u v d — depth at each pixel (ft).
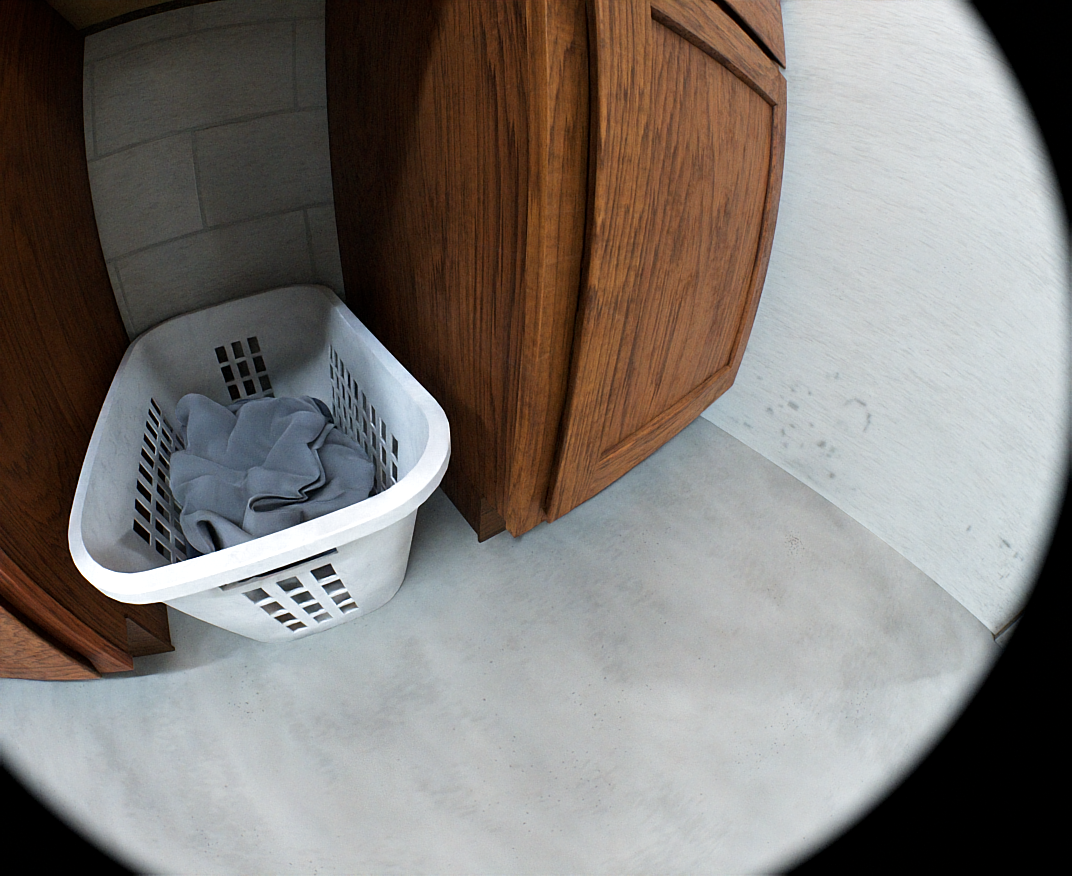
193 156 1.735
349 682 1.047
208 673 0.946
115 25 0.980
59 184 1.023
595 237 0.784
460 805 0.606
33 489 0.622
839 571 1.093
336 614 1.186
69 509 0.792
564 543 1.642
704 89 0.814
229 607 0.822
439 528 1.756
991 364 0.492
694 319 1.288
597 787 0.616
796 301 1.594
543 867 0.330
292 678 1.024
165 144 1.592
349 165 1.877
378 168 1.534
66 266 1.141
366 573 1.089
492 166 0.893
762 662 0.876
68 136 1.038
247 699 0.893
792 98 1.179
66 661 0.418
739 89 0.914
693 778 0.534
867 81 0.741
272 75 1.747
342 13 1.442
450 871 0.338
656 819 0.421
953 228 0.608
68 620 0.490
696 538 1.549
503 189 0.887
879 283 1.102
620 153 0.711
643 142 0.733
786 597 1.107
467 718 0.935
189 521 0.997
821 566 1.168
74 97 1.002
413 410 1.233
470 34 0.771
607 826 0.451
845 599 0.940
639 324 1.068
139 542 0.913
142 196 1.646
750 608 1.130
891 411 1.121
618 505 1.812
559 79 0.632
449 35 0.839
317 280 2.531
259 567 0.699
